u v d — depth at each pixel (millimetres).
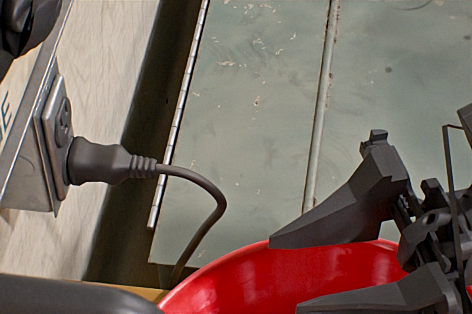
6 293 259
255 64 1152
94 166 769
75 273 1054
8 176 537
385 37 1177
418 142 1080
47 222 938
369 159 676
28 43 529
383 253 825
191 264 987
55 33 602
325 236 683
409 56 1158
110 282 1218
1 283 261
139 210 1344
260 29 1187
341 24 1191
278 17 1199
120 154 773
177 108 1111
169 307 792
